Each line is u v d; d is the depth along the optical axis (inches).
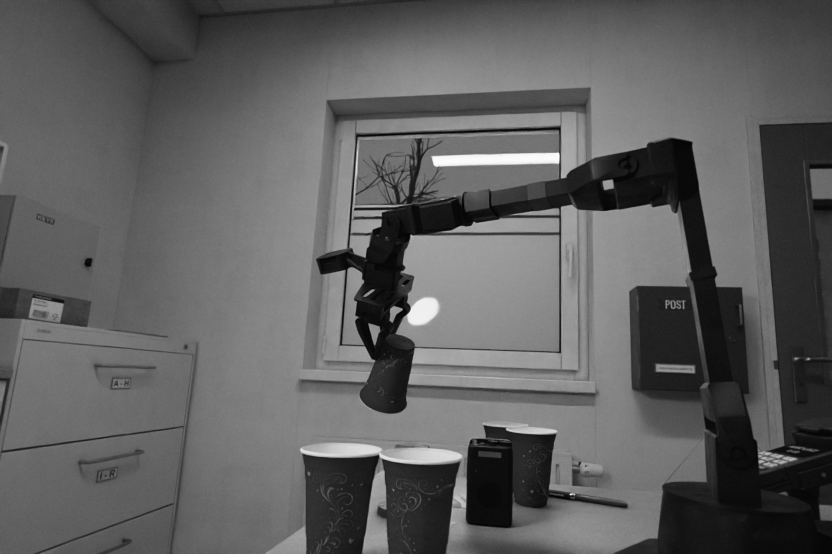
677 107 78.49
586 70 81.94
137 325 86.08
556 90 82.56
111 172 85.75
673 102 78.73
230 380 81.65
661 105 78.94
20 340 52.70
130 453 66.70
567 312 79.53
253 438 79.29
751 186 74.20
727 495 17.08
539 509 27.58
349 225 88.77
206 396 81.79
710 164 76.10
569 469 67.78
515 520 25.15
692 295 20.32
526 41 84.54
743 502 16.86
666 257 74.61
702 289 19.36
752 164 74.69
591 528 24.35
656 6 82.10
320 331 86.19
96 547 63.10
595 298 75.11
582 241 82.08
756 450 16.97
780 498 18.23
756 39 78.53
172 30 88.15
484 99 86.13
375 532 22.20
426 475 16.64
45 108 73.33
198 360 83.16
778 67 77.20
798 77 76.45
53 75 74.50
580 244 82.04
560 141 85.60
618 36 82.16
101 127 83.46
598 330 74.20
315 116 88.17
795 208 72.66
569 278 80.45
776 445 67.51
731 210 74.40
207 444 80.28
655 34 81.24
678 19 81.11
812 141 74.01
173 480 77.56
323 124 87.64
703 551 16.74
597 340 73.97
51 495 56.68
